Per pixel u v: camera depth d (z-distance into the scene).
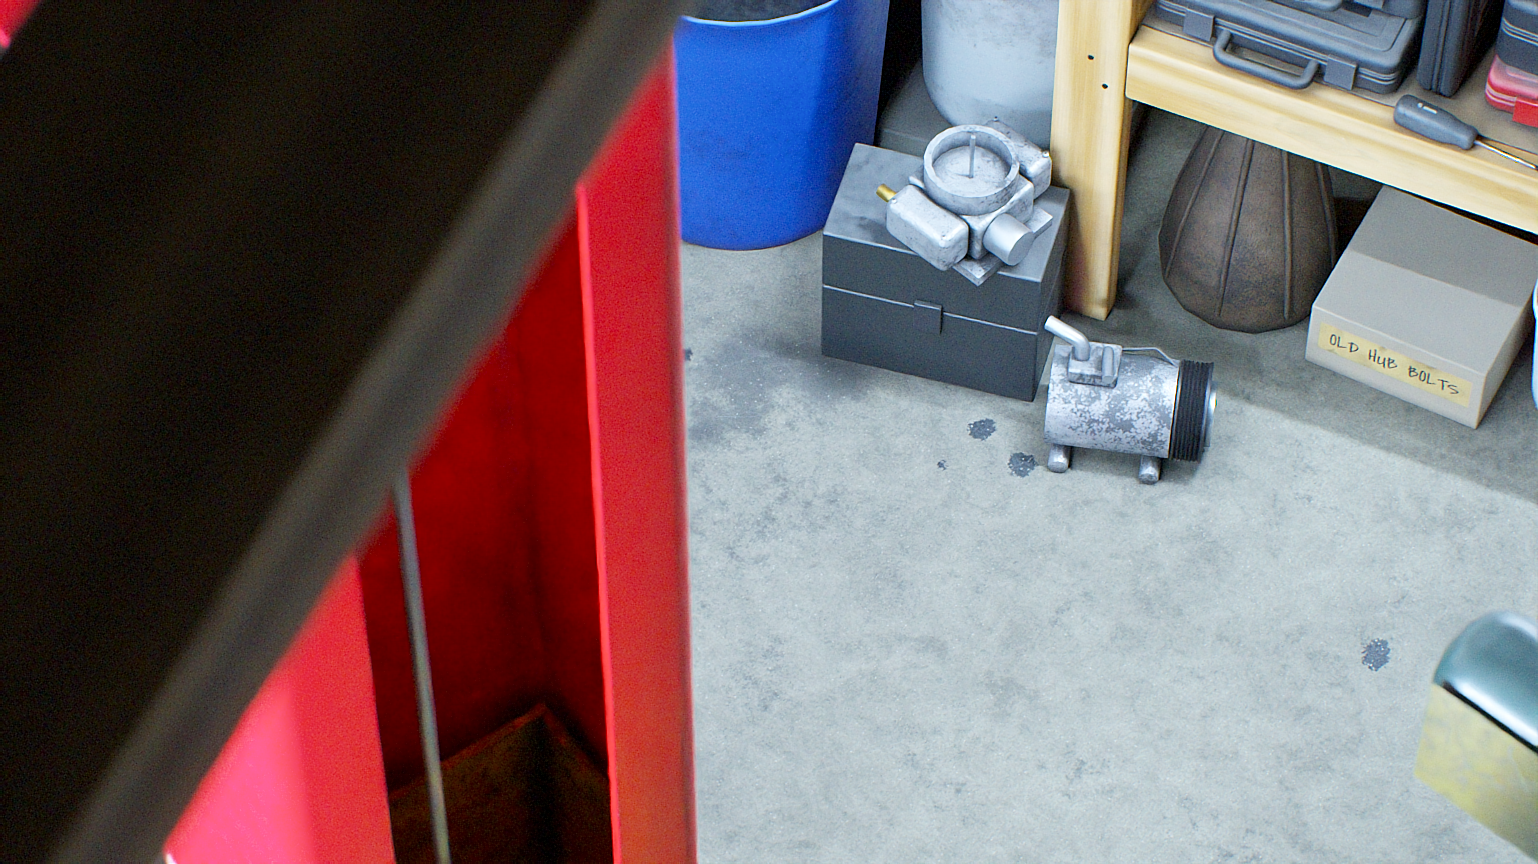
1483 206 5.222
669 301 2.375
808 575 5.443
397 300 0.725
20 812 0.667
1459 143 5.170
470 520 2.746
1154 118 5.876
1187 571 5.445
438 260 0.731
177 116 0.748
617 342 2.370
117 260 0.730
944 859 5.204
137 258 0.730
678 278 2.372
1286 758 5.285
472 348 0.759
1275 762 5.282
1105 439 5.484
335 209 0.736
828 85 5.528
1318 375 5.623
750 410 5.592
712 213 5.685
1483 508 5.501
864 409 5.593
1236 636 5.389
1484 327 5.533
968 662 5.367
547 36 0.759
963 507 5.503
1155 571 5.446
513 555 2.800
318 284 0.727
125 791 0.678
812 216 5.727
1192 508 5.502
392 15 0.762
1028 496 5.513
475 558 2.778
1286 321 5.651
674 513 2.517
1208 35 5.262
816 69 5.487
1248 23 5.232
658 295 2.364
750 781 5.268
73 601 0.690
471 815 2.913
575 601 2.773
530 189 0.760
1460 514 5.495
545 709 2.887
